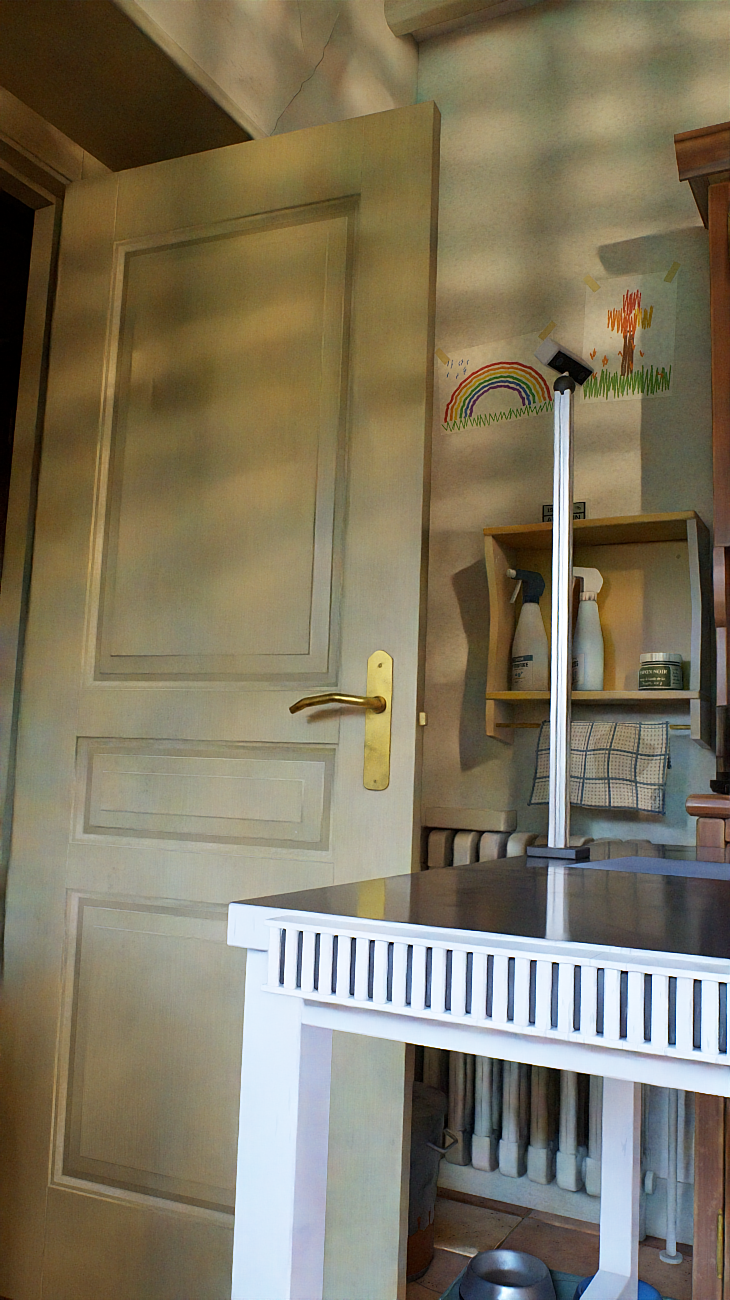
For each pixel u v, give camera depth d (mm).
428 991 578
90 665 1775
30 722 1794
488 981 562
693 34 2304
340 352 1670
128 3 1611
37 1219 1659
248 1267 652
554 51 2469
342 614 1599
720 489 1835
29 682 1806
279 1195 648
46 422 1870
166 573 1728
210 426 1734
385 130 1678
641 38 2364
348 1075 1490
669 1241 1908
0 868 1822
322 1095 680
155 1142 1597
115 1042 1648
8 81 1789
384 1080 1469
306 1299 654
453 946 570
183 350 1776
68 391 1860
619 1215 1410
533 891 817
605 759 2050
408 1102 1474
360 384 1633
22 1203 1673
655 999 515
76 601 1790
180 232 1819
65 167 1945
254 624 1651
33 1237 1657
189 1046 1597
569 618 1226
